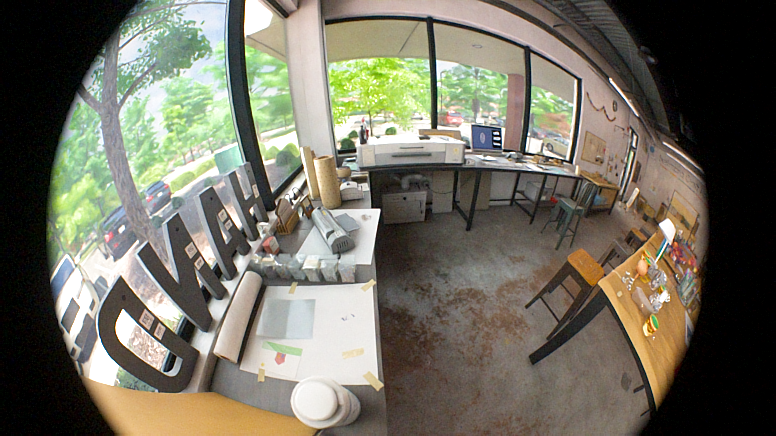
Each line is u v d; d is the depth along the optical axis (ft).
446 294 5.168
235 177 2.352
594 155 6.889
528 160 7.284
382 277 5.925
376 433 0.922
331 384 0.865
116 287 0.409
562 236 5.584
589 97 4.537
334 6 3.582
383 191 7.680
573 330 1.927
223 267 2.046
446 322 4.433
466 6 3.387
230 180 2.232
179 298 1.160
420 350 3.898
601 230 6.419
